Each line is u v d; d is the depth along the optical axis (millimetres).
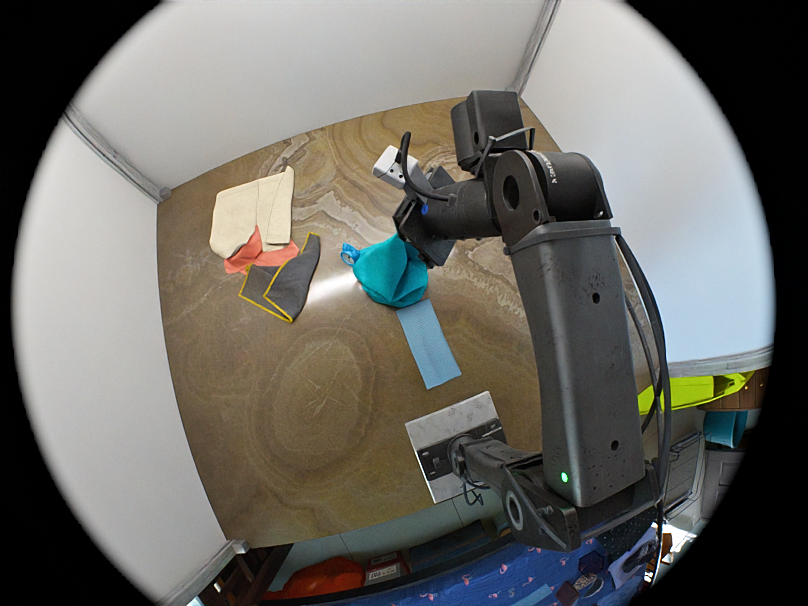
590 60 470
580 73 526
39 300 244
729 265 340
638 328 215
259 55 460
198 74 430
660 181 464
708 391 581
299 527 523
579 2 359
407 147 238
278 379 596
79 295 357
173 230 675
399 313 624
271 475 549
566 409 140
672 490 1140
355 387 596
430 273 651
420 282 602
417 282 598
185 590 269
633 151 503
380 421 581
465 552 979
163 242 667
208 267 651
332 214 682
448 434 561
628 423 133
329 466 557
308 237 661
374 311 631
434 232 306
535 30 541
